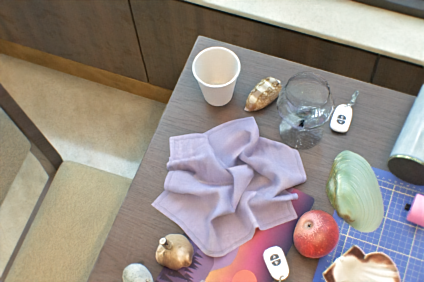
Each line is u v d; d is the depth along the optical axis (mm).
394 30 1448
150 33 1724
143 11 1646
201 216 1081
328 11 1478
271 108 1168
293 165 1115
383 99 1167
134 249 1066
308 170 1113
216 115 1167
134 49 1827
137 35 1765
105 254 1065
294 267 1042
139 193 1108
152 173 1123
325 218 1023
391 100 1165
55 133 2020
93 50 1917
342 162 1102
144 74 1933
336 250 1048
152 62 1854
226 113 1168
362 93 1174
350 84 1183
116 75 1999
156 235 1075
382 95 1170
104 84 2083
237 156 1102
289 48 1560
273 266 1031
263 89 1146
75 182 1441
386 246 1047
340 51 1500
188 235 1069
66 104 2063
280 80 1193
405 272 1028
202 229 1072
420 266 1031
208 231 1062
